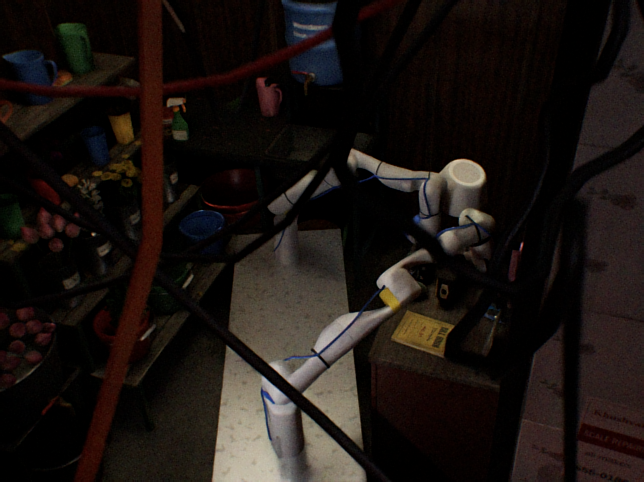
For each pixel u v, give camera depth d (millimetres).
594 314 846
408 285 1867
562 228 110
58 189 162
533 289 1075
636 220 754
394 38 234
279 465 2011
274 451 2050
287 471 1994
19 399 2359
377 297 3560
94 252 2804
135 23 3356
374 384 2161
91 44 3082
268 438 2087
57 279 2629
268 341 2410
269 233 301
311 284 2642
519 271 1064
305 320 2485
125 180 2849
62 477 2591
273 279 2677
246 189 3979
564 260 110
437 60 3234
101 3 3105
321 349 1847
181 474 2786
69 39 2772
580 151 727
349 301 3546
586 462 1005
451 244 1935
